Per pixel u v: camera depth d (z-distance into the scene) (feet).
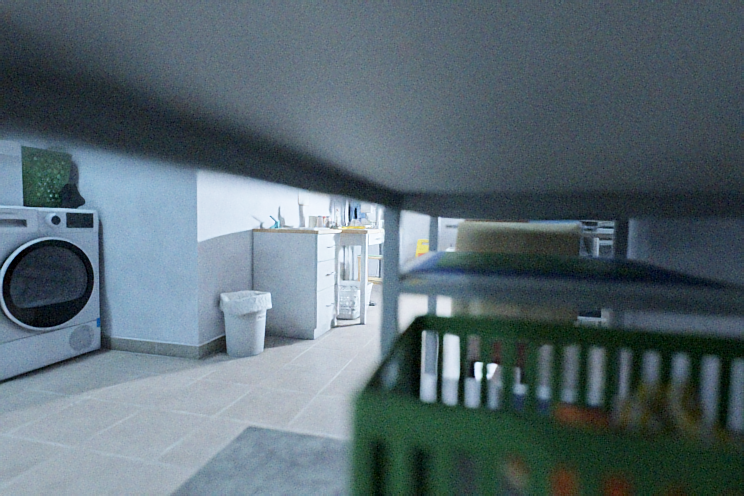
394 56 0.501
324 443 4.842
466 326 2.473
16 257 6.491
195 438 4.937
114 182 7.935
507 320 2.411
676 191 2.240
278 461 4.467
